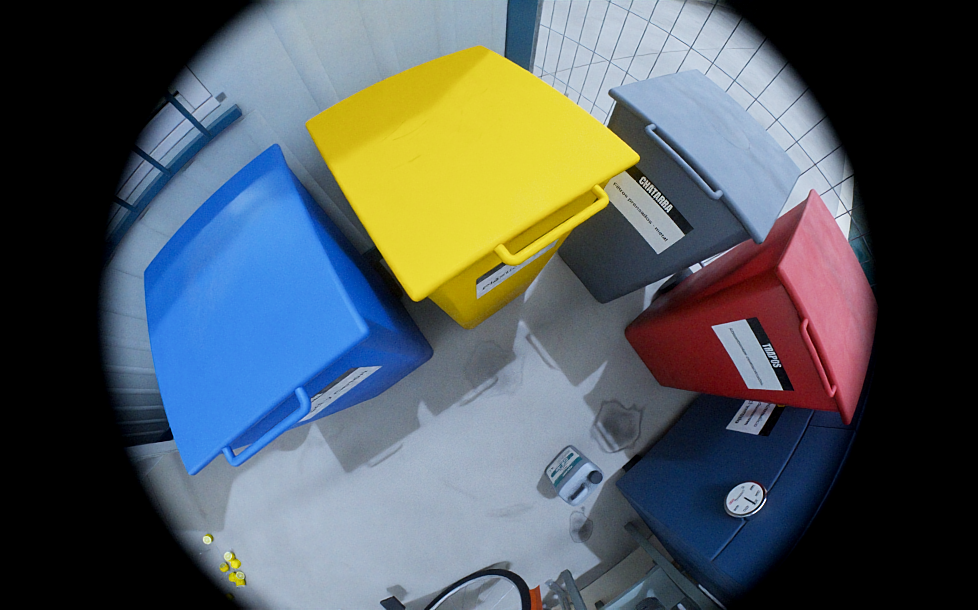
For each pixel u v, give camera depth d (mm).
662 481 778
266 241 348
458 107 413
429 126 400
